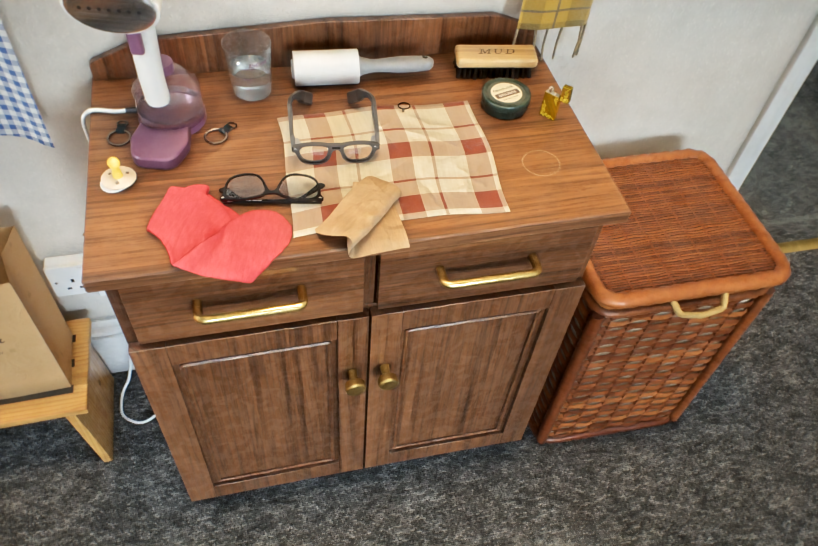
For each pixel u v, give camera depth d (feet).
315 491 5.091
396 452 4.869
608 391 4.945
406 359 3.978
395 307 3.599
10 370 4.350
